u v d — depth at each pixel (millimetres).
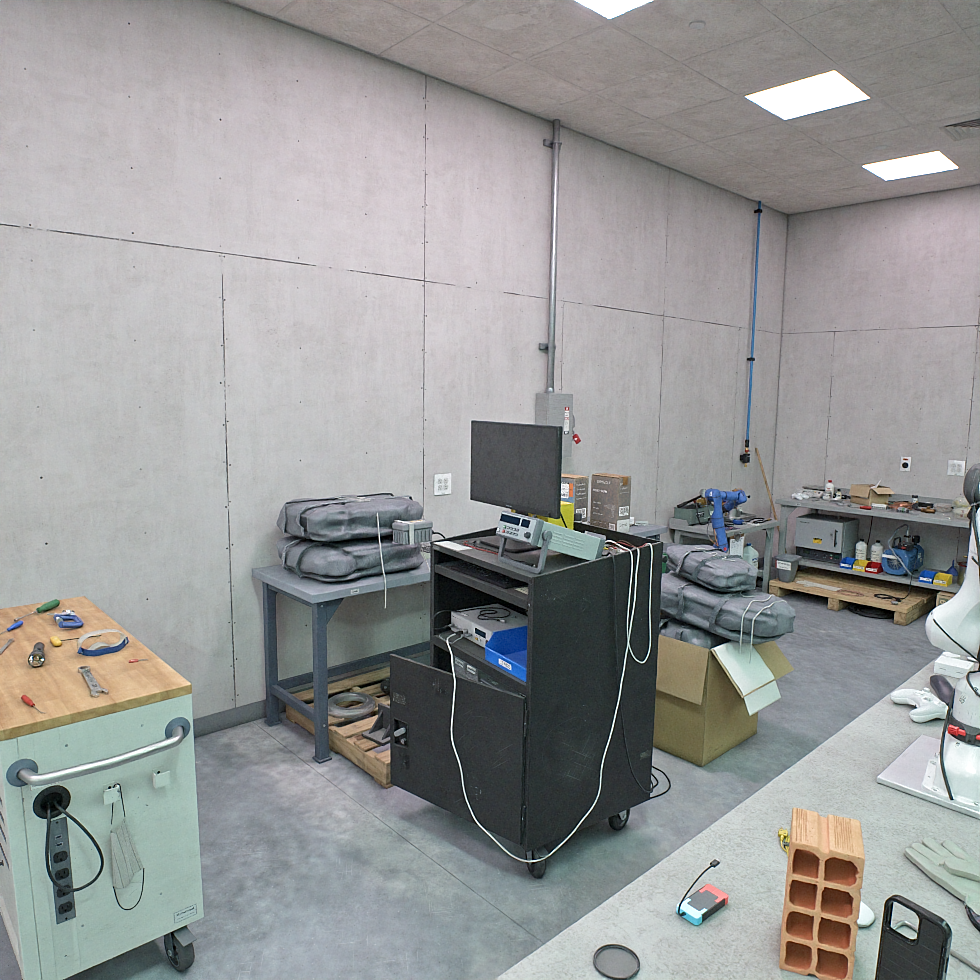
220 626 3675
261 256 3617
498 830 2581
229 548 3665
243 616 3754
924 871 1301
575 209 5109
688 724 3473
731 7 3344
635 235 5589
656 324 5887
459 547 2854
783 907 1158
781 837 1408
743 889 1266
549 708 2503
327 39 3723
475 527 4783
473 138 4435
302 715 3743
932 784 1572
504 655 2749
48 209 2972
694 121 4790
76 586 3201
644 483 6000
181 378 3418
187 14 3249
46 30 2889
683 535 6305
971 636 1553
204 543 3576
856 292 6761
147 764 2010
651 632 2754
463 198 4432
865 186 6135
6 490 2980
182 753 2075
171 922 2100
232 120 3444
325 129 3773
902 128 4776
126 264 3201
